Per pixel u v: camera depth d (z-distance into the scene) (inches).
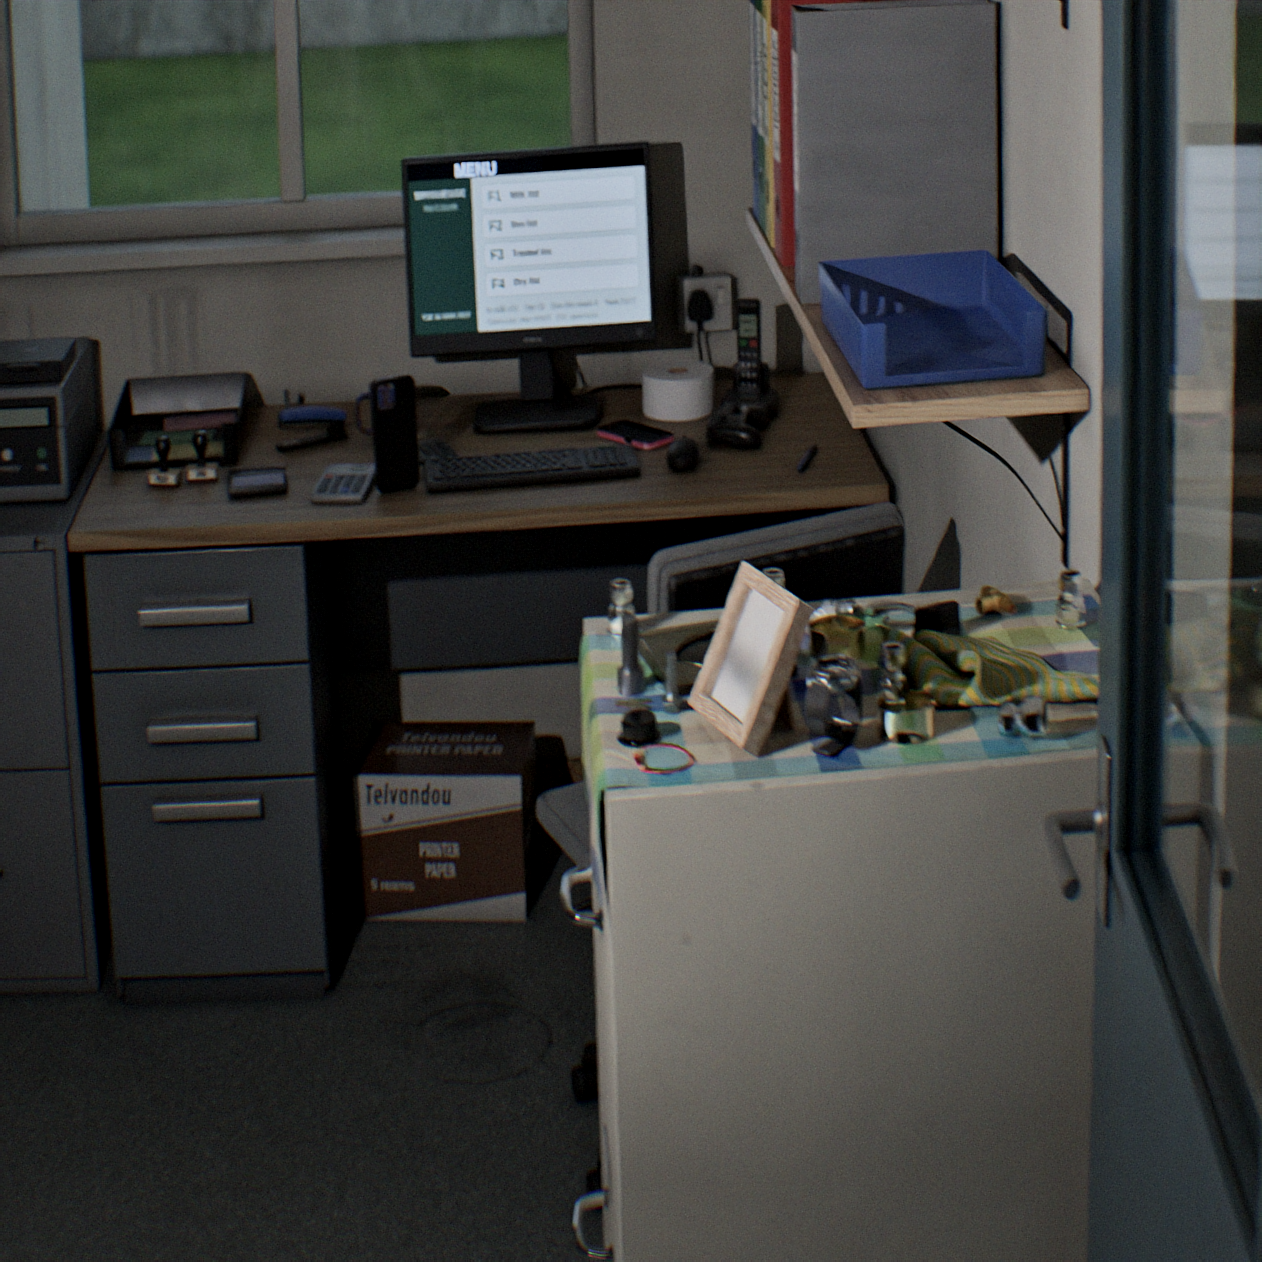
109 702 165.77
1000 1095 94.26
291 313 192.30
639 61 192.43
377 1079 159.75
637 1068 92.80
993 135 130.38
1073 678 98.74
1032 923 93.52
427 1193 146.64
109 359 191.47
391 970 174.23
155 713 166.12
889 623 106.34
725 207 194.30
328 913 172.31
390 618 192.56
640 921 92.12
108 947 176.29
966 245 130.91
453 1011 168.37
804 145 129.49
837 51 129.10
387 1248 141.02
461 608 192.95
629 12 191.93
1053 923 93.60
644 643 104.42
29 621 167.78
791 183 138.55
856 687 95.42
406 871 181.26
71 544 163.44
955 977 93.50
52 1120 154.46
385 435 169.47
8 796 169.05
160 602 165.25
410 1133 153.28
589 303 184.90
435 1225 143.30
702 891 92.19
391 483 170.00
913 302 127.04
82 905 170.40
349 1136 153.00
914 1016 93.54
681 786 92.22
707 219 194.28
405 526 165.24
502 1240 141.67
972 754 93.60
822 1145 93.85
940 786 92.53
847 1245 94.45
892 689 98.26
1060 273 118.39
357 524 164.95
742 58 193.09
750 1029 93.01
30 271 188.98
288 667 166.54
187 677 166.03
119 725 166.01
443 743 185.87
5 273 188.83
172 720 165.88
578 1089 155.98
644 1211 93.53
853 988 93.18
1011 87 128.28
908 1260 94.77
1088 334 113.07
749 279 195.11
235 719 165.93
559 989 171.02
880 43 129.26
